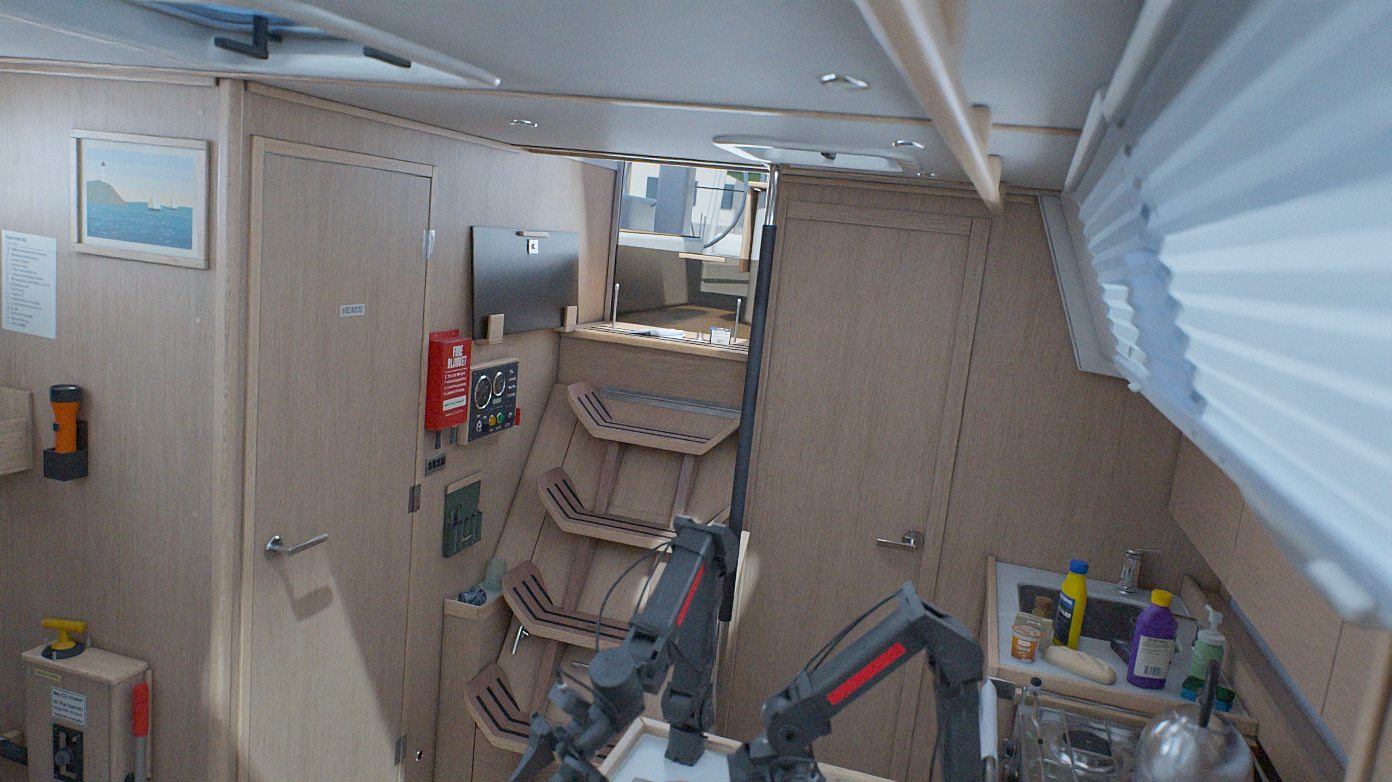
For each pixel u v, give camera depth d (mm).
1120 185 1137
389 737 2652
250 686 2073
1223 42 520
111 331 1946
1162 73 662
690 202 6088
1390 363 386
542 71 1310
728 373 3205
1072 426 2730
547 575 3051
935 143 1671
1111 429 2701
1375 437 423
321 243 2080
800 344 2928
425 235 2457
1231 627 2412
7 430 1990
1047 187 2352
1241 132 505
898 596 1318
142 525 1992
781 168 2475
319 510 2209
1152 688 2078
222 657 1976
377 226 2261
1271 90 434
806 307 2907
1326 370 462
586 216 3431
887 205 2797
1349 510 512
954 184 2480
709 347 3215
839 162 2247
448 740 2911
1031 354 2736
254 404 1952
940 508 2862
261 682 2103
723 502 3055
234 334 1874
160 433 1945
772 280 2925
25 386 2034
